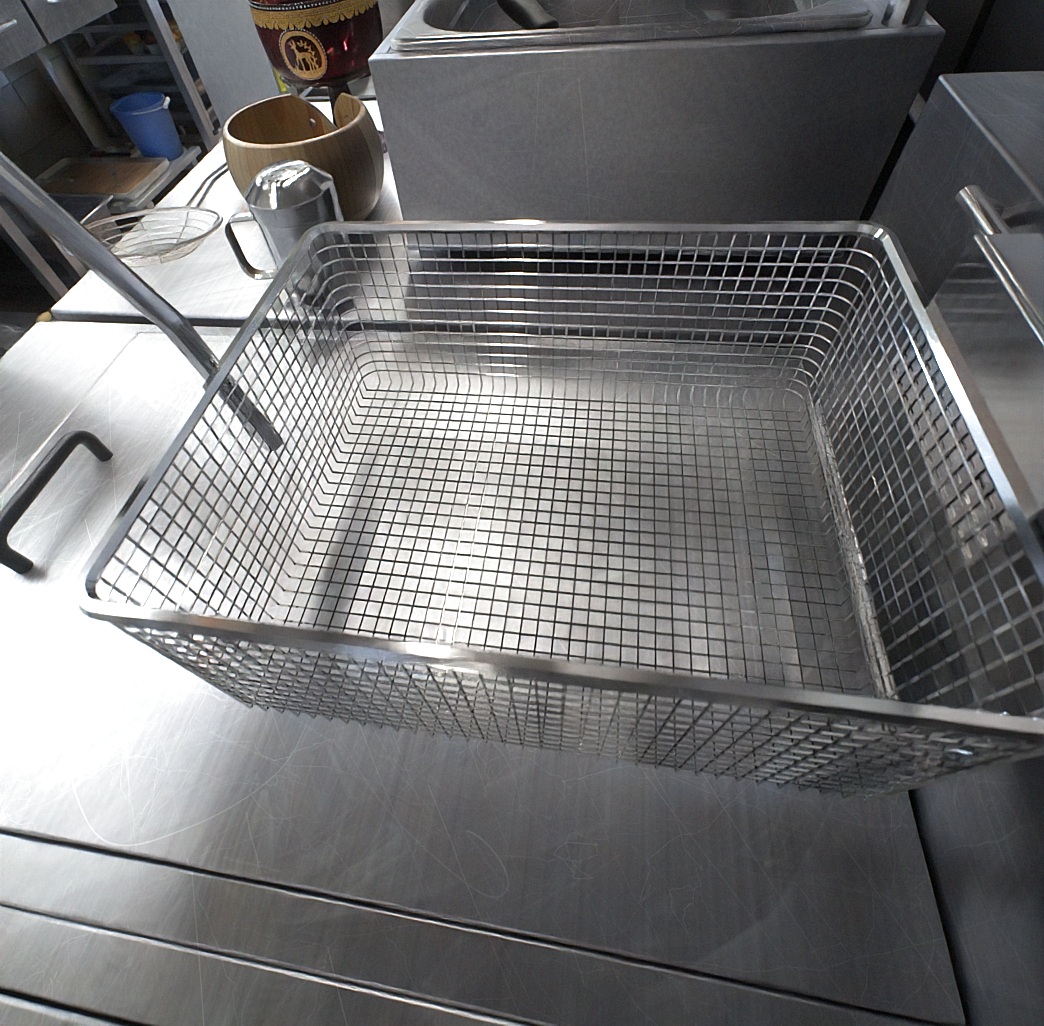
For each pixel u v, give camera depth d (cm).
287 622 30.2
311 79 56.7
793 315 42.5
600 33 36.5
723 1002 20.1
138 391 42.8
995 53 38.0
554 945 21.5
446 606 30.0
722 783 24.0
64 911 23.5
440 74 38.6
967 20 41.3
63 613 31.7
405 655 14.6
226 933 22.5
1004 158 21.2
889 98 35.8
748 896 21.6
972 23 40.7
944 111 25.2
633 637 28.2
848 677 26.1
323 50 54.3
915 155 27.2
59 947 22.7
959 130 24.0
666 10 59.8
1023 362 16.1
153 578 32.6
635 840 23.0
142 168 236.5
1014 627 15.5
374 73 39.2
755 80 36.1
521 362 41.1
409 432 37.8
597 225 26.4
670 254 48.7
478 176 43.9
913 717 12.6
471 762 25.3
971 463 17.9
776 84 36.1
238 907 23.0
